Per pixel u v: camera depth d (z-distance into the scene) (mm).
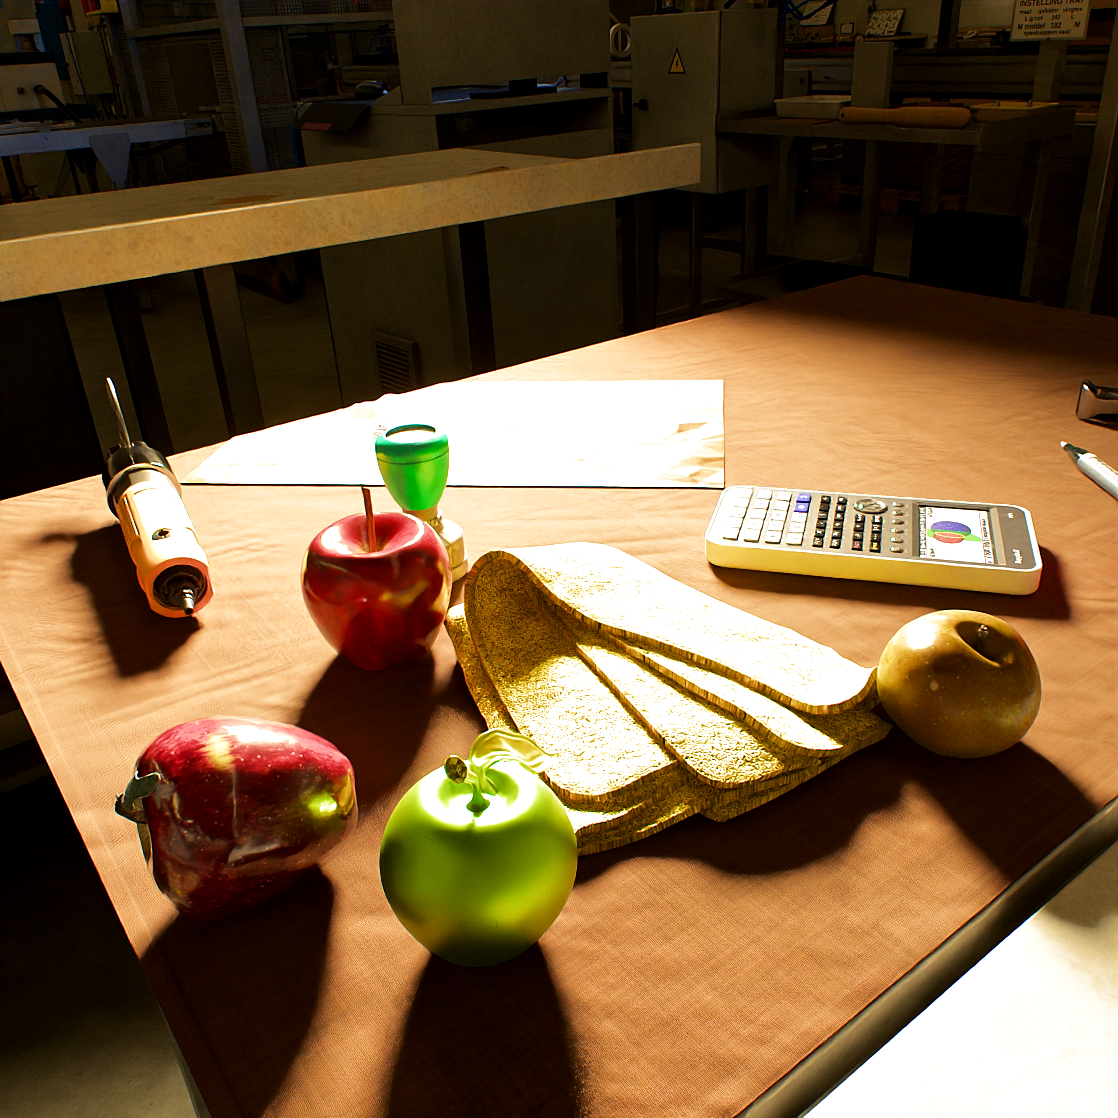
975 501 676
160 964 367
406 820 339
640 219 1622
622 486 728
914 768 440
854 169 6663
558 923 374
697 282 2871
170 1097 1247
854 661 516
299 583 622
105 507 744
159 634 576
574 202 1470
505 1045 330
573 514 691
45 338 1715
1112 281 3203
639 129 2558
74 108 5398
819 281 2380
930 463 736
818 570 590
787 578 596
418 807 340
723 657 473
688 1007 339
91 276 1120
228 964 365
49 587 635
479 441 821
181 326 4787
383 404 914
